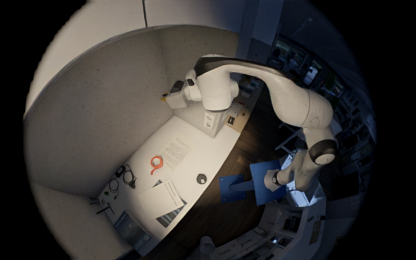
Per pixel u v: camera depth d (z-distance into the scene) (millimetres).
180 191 628
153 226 476
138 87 497
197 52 369
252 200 1370
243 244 769
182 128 899
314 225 339
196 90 336
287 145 1946
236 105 1154
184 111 833
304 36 1430
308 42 1721
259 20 234
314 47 1705
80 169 328
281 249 368
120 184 603
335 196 939
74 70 136
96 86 275
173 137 847
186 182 663
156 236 437
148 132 802
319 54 2003
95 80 255
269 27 437
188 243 995
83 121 286
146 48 368
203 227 1157
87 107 281
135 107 562
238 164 1715
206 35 279
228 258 599
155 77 555
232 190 1378
